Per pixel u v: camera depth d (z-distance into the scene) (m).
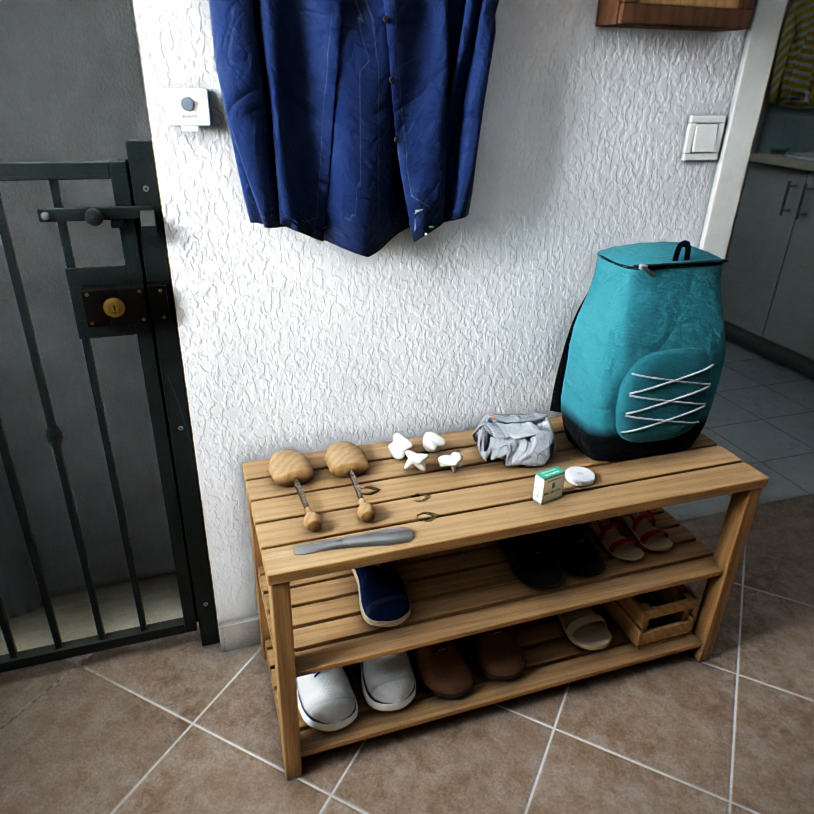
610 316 1.198
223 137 1.048
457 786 1.213
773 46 1.269
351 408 1.330
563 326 1.407
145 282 1.146
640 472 1.279
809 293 2.816
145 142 1.033
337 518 1.126
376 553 1.047
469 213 1.232
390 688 1.269
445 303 1.296
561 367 1.391
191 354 1.180
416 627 1.213
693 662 1.483
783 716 1.364
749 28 1.245
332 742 1.225
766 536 1.899
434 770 1.240
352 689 1.332
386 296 1.250
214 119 1.033
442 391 1.381
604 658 1.416
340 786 1.208
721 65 1.265
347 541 1.058
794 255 2.862
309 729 1.248
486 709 1.361
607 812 1.177
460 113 1.101
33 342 1.112
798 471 2.219
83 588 3.927
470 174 1.118
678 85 1.255
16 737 1.284
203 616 1.456
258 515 1.129
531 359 1.418
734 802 1.200
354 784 1.212
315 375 1.274
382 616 1.187
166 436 1.250
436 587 1.308
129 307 1.101
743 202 3.081
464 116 1.088
